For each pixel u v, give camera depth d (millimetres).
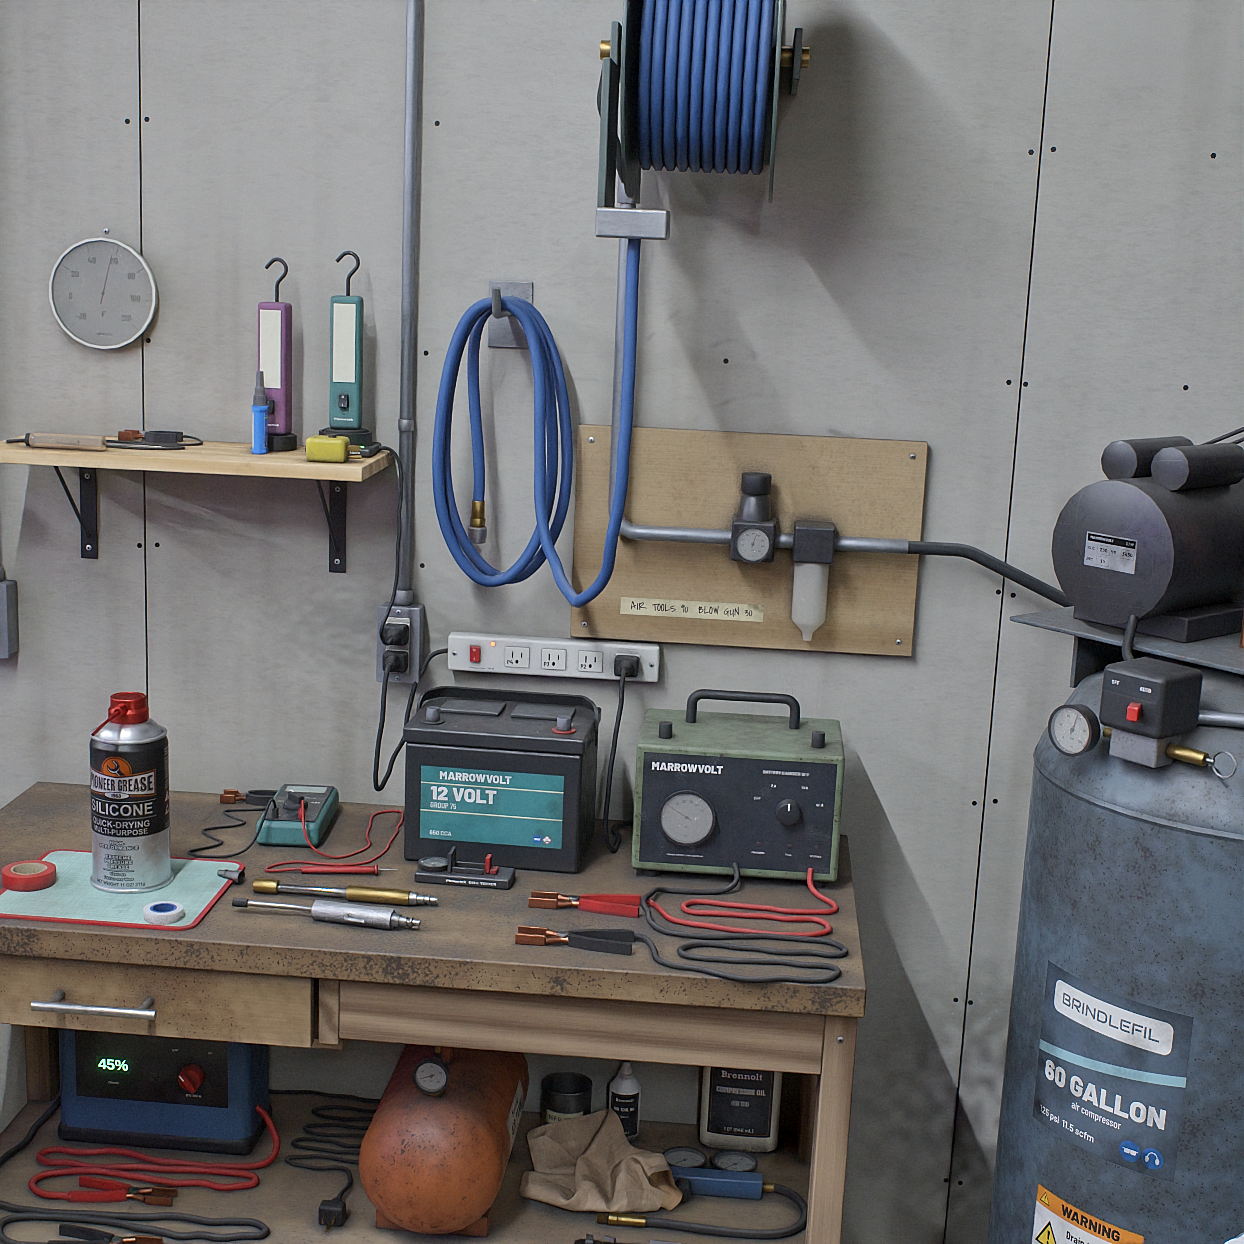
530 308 2420
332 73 2438
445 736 2369
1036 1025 2150
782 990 2076
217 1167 2515
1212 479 2125
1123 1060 2030
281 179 2473
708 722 2464
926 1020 2653
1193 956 1964
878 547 2453
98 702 2654
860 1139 2701
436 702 2503
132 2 2440
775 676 2564
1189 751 1939
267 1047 2624
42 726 2669
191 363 2537
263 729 2642
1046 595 2441
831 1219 2165
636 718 2593
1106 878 2022
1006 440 2469
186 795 2648
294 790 2570
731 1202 2495
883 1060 2672
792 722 2446
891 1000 2651
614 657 2544
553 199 2450
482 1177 2307
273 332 2446
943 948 2628
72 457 2373
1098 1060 2055
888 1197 2718
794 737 2408
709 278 2455
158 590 2610
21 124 2486
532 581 2563
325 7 2421
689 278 2457
